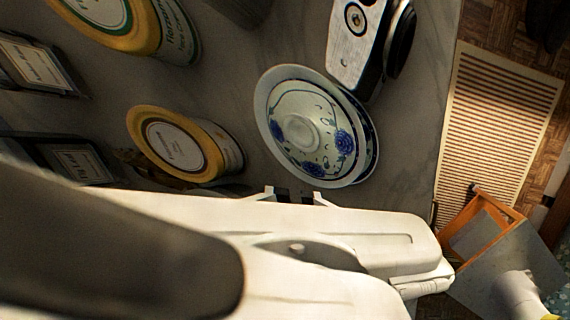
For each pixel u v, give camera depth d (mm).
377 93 215
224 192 225
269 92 169
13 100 194
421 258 128
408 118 240
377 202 295
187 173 208
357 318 51
